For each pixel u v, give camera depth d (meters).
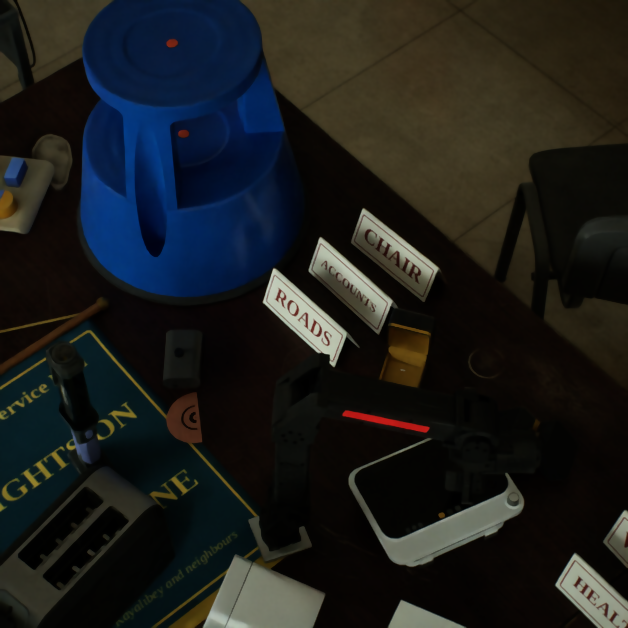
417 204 3.595
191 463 2.302
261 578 1.925
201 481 2.282
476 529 2.158
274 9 4.024
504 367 2.406
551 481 2.277
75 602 1.980
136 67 2.233
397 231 2.583
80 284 2.520
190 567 2.194
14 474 2.293
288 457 1.972
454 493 2.193
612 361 3.308
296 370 1.899
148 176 2.319
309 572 2.188
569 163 3.046
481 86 3.837
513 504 2.173
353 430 2.336
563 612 2.145
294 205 2.514
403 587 2.171
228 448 2.319
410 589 2.169
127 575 2.070
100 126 2.448
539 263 2.880
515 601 2.156
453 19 3.993
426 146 3.711
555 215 2.941
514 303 2.485
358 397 1.860
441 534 2.155
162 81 2.214
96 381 2.397
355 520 2.239
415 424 1.886
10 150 2.710
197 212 2.343
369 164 3.676
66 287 2.516
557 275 2.878
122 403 2.371
